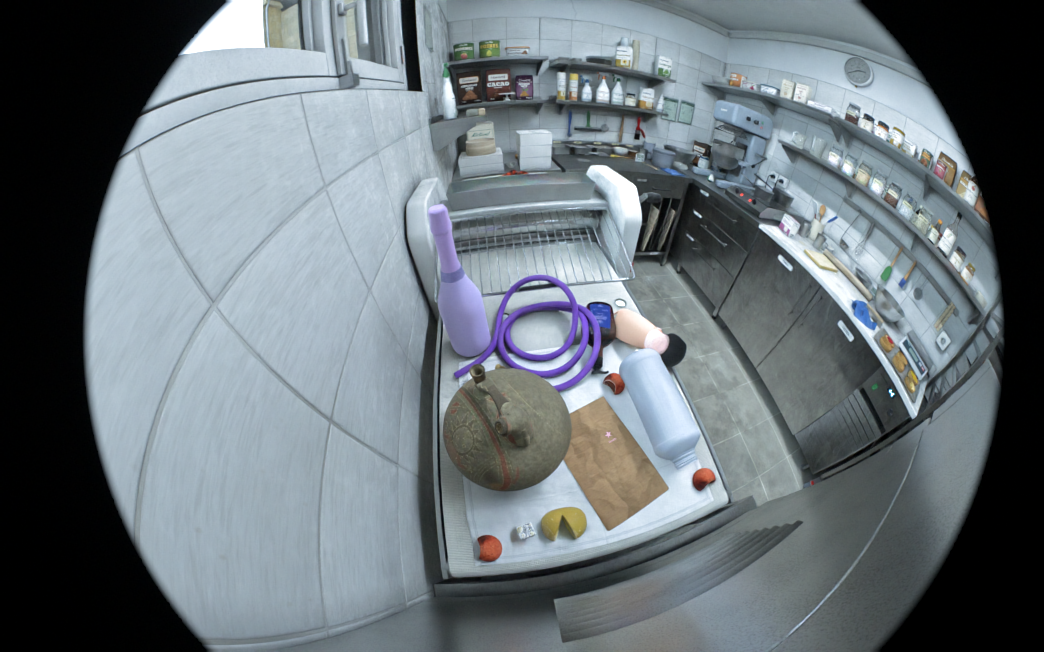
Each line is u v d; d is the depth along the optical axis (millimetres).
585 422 475
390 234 519
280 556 105
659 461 421
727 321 1712
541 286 595
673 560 304
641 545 652
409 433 497
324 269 278
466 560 314
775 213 1217
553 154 1860
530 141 1392
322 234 269
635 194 680
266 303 171
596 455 434
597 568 388
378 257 456
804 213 1287
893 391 491
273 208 169
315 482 195
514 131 1810
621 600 199
